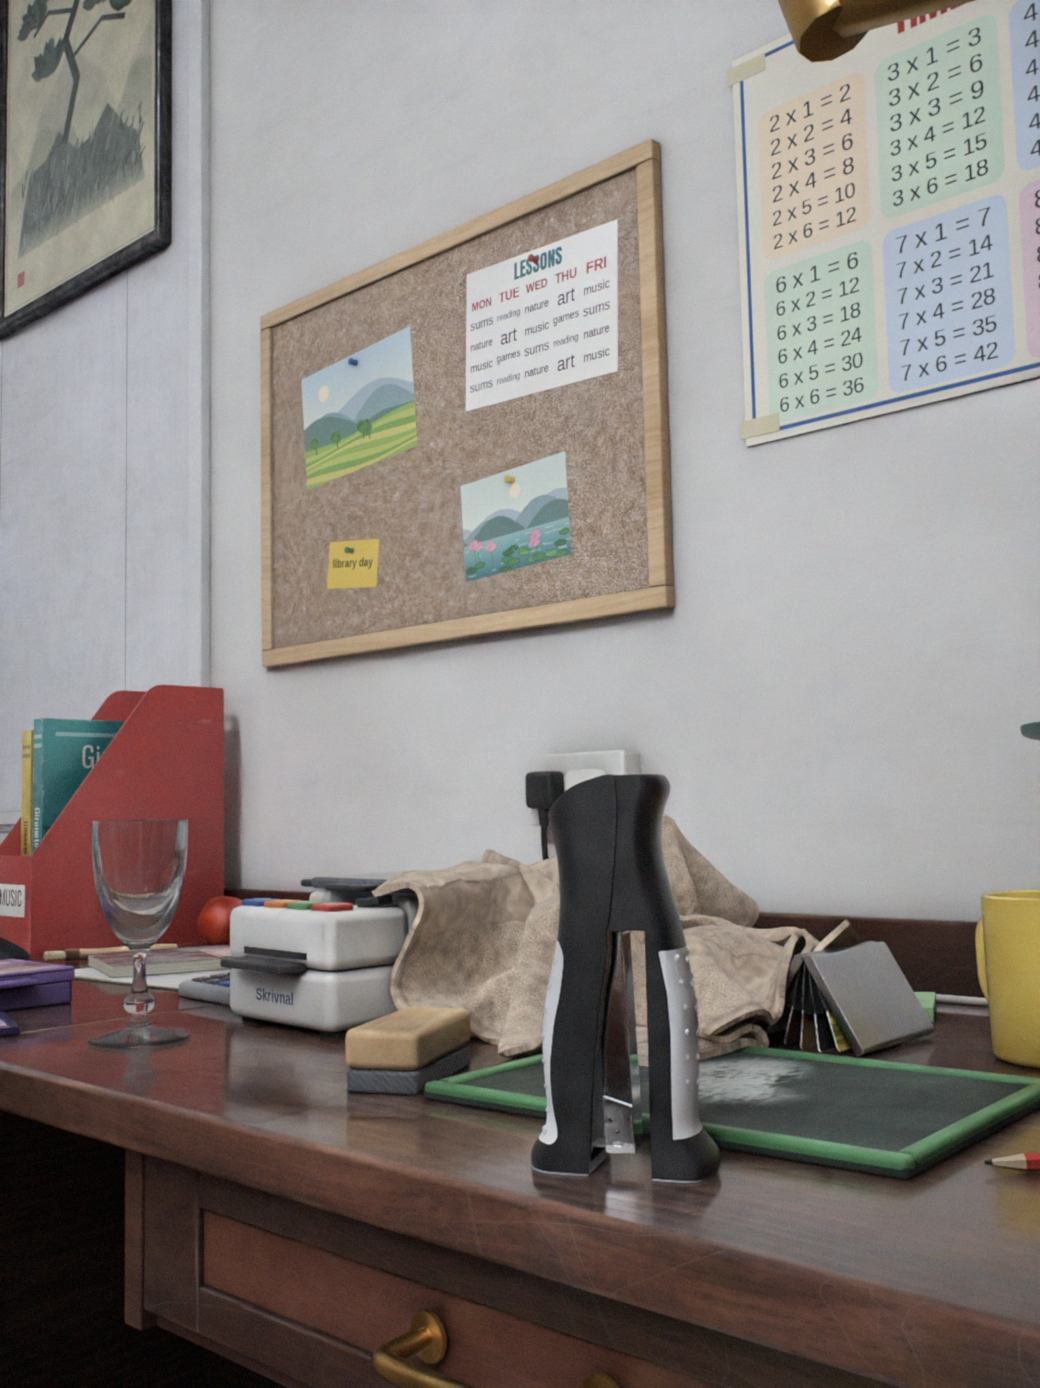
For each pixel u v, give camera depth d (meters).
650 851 0.562
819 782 1.123
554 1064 0.562
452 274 1.457
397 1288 0.609
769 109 1.188
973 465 1.042
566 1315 0.533
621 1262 0.490
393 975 0.925
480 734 1.407
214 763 1.643
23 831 1.543
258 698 1.686
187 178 1.846
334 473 1.583
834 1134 0.589
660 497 1.235
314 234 1.653
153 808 1.577
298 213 1.679
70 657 2.008
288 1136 0.635
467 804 1.415
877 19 0.216
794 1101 0.656
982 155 1.046
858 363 1.113
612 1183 0.542
